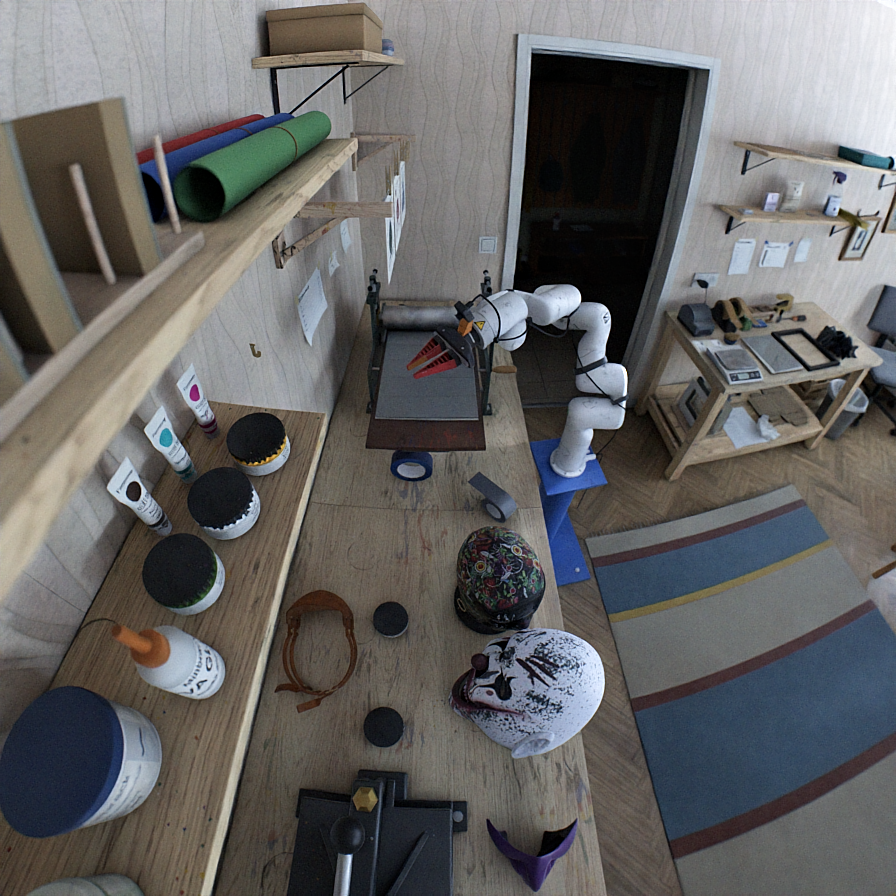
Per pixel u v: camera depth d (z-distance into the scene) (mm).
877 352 1832
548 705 395
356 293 1693
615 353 2733
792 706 667
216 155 307
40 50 239
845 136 1469
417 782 371
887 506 1235
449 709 496
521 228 3929
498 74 1466
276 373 813
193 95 496
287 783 351
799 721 615
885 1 1140
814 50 1309
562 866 237
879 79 1317
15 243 111
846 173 1554
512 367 1386
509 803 334
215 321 576
